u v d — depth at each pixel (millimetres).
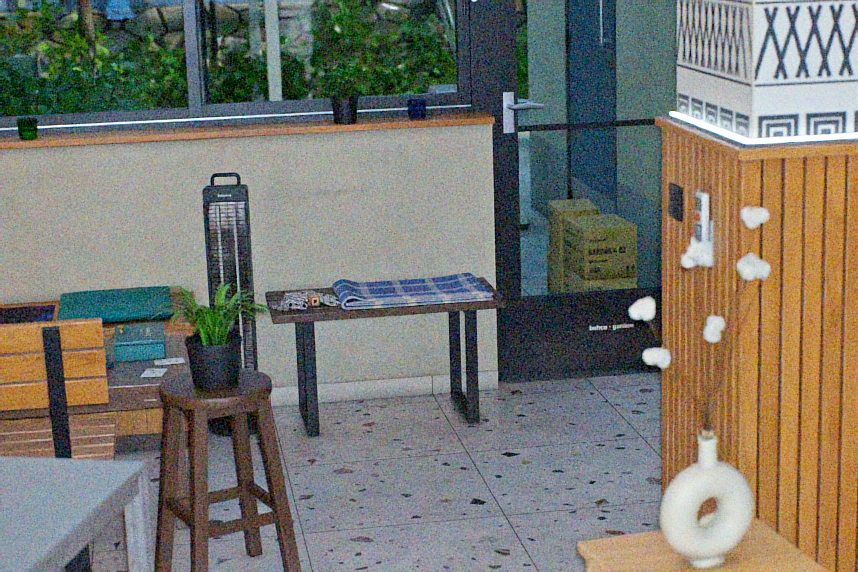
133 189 5820
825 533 3613
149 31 14993
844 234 3483
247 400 4267
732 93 3514
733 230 3480
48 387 4020
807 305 3490
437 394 6154
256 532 4641
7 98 8843
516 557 4597
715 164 3565
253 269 5953
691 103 3789
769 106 3412
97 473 3307
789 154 3399
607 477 5212
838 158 3431
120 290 5772
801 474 3573
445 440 5622
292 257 5968
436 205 6015
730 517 3064
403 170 5967
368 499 5084
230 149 5847
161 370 4872
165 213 5857
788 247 3455
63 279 5847
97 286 5873
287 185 5908
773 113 3417
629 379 6269
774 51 3388
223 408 4241
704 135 3602
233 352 4314
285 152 5882
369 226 5990
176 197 5852
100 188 5801
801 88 3415
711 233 3611
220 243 5657
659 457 5383
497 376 6188
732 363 3543
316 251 5978
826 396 3543
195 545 4276
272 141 5866
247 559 4643
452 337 6054
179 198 5854
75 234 5821
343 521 4908
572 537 4729
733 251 3489
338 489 5180
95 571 4592
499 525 4838
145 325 5168
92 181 5791
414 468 5352
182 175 5838
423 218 6017
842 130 3450
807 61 3405
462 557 4609
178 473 4845
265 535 4818
